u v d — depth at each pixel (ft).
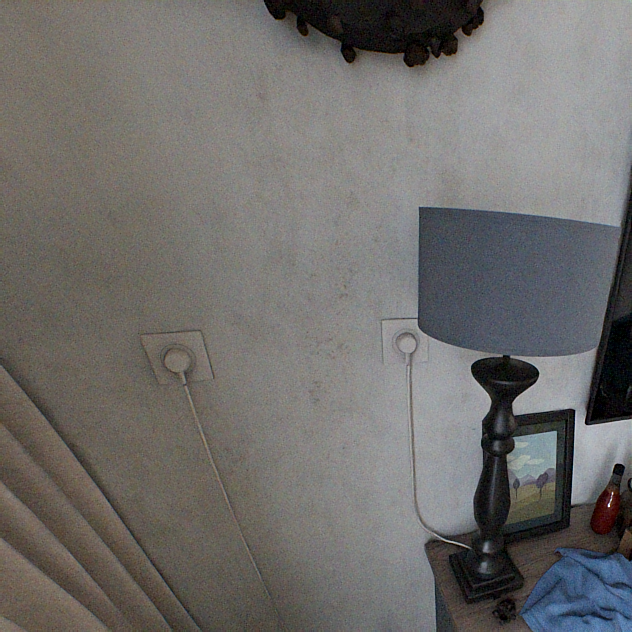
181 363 1.741
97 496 1.893
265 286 1.817
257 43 1.358
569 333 1.530
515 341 1.487
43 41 1.206
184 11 1.267
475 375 1.929
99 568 1.873
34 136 1.284
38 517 1.616
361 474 2.646
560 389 2.961
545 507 3.258
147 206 1.467
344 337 2.125
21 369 1.576
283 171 1.593
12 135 1.269
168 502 2.161
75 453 1.820
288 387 2.135
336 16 1.252
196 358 1.815
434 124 1.727
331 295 1.977
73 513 1.690
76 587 1.703
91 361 1.656
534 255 1.319
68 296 1.512
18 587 1.468
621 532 3.309
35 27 1.191
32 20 1.184
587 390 3.077
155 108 1.344
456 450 2.869
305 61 1.430
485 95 1.738
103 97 1.292
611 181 2.233
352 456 2.544
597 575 2.889
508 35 1.640
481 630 2.482
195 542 2.373
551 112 1.892
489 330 1.475
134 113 1.332
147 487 2.062
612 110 2.000
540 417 2.935
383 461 2.664
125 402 1.800
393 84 1.579
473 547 2.630
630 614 2.606
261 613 2.933
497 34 1.623
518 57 1.701
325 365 2.162
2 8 1.161
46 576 1.509
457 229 1.330
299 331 2.004
